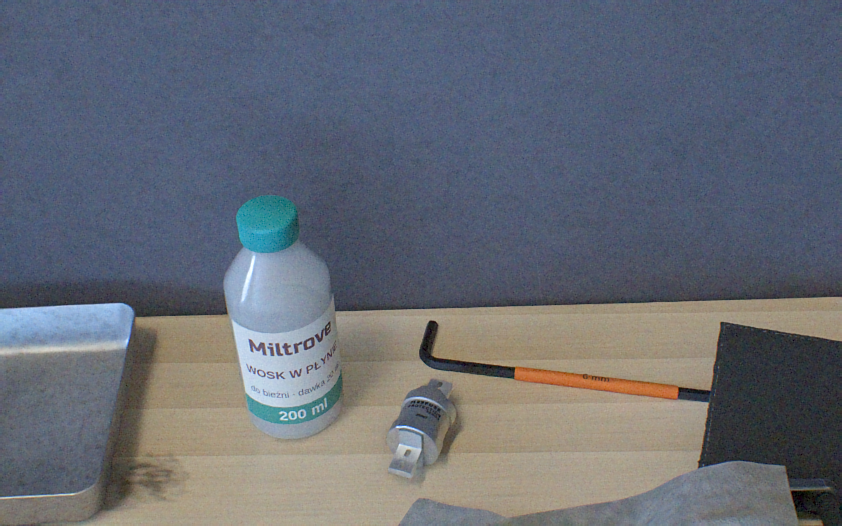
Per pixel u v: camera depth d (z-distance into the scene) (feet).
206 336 2.269
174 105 2.017
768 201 2.169
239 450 2.044
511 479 1.979
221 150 2.078
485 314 2.297
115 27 1.918
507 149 2.085
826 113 2.045
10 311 2.200
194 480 1.995
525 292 2.306
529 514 1.906
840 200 2.169
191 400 2.139
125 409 2.126
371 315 2.303
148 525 1.924
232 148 2.076
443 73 1.983
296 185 2.130
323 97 2.010
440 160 2.099
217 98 2.009
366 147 2.078
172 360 2.221
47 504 1.872
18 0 1.885
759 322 2.258
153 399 2.144
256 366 1.939
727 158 2.104
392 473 1.940
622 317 2.280
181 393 2.154
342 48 1.949
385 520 1.920
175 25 1.918
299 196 2.146
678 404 2.100
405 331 2.265
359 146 2.077
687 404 2.099
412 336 2.254
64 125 2.040
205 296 2.302
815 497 1.836
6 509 1.877
